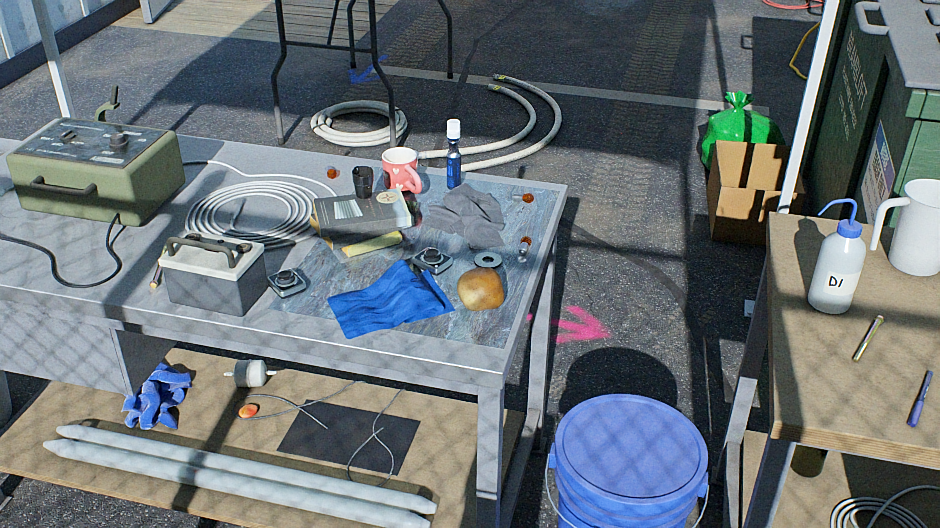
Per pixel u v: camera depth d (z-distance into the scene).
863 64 2.632
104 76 4.403
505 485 2.280
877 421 1.400
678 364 2.666
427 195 1.963
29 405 2.295
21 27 4.359
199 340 1.690
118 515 2.196
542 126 3.971
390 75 4.430
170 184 1.917
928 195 1.731
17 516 2.192
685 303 2.911
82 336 1.803
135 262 1.748
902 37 2.108
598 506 1.811
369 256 1.767
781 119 4.041
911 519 1.976
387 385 2.585
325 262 1.749
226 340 1.672
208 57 4.610
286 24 5.011
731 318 2.849
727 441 2.204
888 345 1.552
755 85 4.350
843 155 2.729
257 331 1.581
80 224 1.860
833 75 3.148
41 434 2.184
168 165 1.899
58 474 2.080
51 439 2.170
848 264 1.557
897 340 1.563
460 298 1.601
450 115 4.058
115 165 1.777
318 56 4.628
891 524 1.973
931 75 1.923
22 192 1.854
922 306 1.644
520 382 2.598
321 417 2.233
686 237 3.235
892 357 1.526
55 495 2.247
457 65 4.538
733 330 2.799
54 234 1.829
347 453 2.134
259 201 1.940
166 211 1.904
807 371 1.495
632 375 2.625
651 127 3.968
